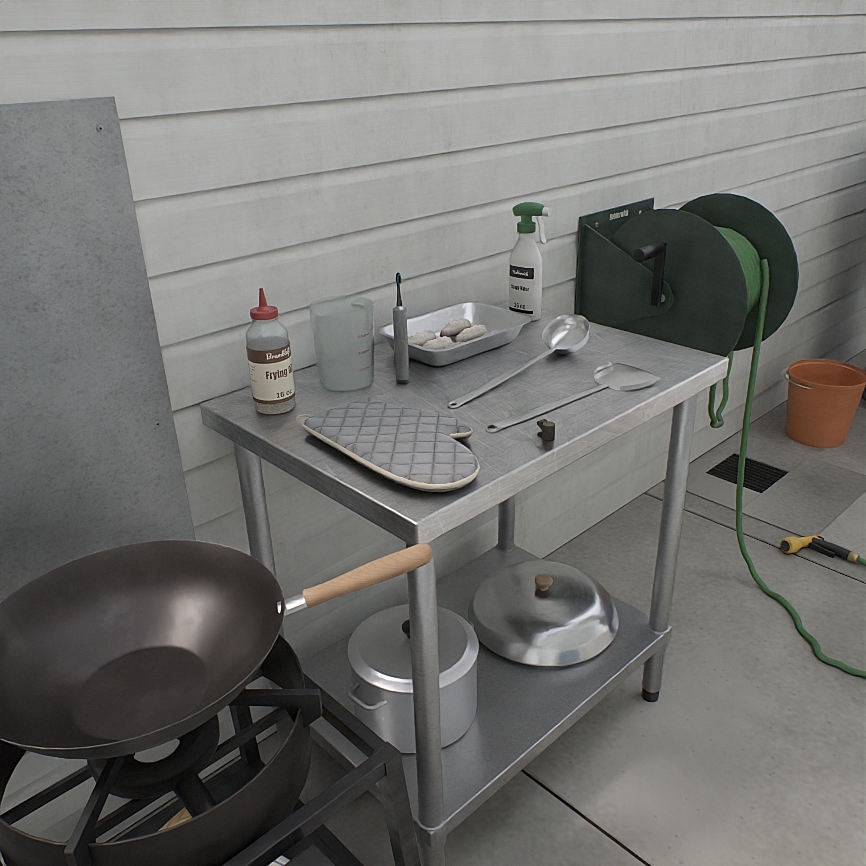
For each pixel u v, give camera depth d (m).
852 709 1.801
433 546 1.102
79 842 0.808
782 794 1.608
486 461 1.156
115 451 1.311
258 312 1.259
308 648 1.776
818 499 2.586
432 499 1.066
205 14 1.205
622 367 1.444
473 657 1.468
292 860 0.918
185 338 1.342
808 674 1.901
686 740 1.736
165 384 1.337
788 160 2.650
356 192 1.496
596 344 1.571
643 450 2.566
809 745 1.715
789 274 1.927
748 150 2.456
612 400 1.333
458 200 1.678
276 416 1.313
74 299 1.193
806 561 2.299
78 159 1.138
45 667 0.988
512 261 1.669
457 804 1.373
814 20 2.494
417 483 1.069
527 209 1.609
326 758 1.719
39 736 0.884
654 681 1.807
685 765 1.677
